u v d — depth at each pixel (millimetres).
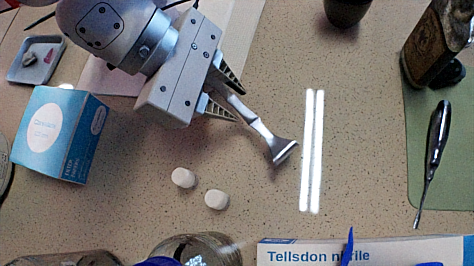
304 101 390
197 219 350
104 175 367
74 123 320
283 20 430
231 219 350
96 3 181
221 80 342
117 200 357
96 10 183
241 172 365
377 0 443
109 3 189
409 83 393
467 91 390
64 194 360
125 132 384
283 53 412
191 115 273
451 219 343
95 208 354
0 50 451
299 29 424
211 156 372
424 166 359
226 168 367
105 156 374
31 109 329
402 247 255
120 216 351
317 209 352
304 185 360
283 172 365
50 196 359
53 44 436
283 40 419
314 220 348
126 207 355
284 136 377
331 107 388
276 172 365
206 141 377
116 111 393
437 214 346
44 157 308
